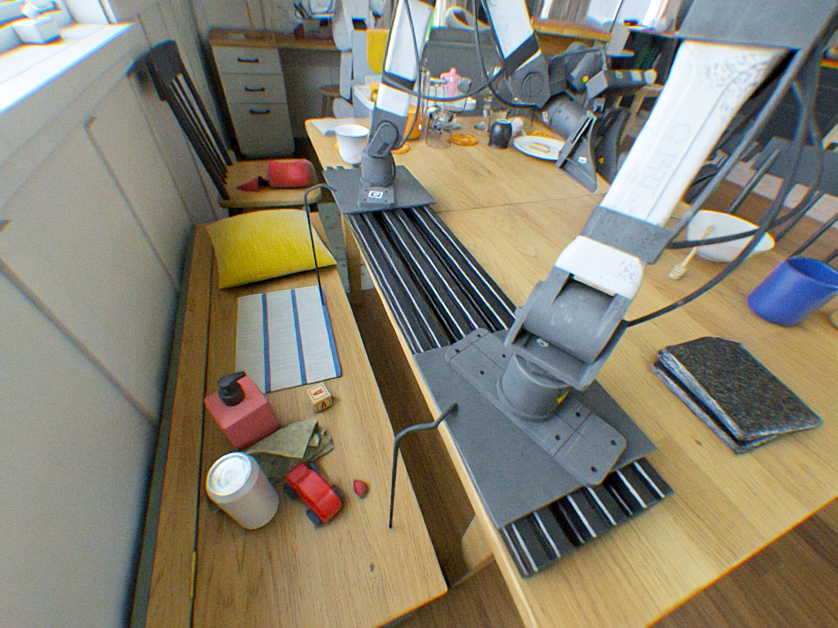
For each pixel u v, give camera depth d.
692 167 0.236
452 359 0.392
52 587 0.377
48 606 0.368
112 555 0.479
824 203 3.093
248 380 0.597
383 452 0.656
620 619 0.283
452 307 0.479
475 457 0.323
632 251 0.255
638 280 0.259
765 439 0.408
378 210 0.656
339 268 1.786
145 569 0.501
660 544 0.325
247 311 0.879
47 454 0.408
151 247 0.836
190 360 0.765
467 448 0.328
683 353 0.461
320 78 2.866
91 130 0.656
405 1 0.487
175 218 1.062
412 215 0.706
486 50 3.017
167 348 0.802
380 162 0.661
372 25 2.034
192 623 0.472
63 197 0.542
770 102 0.206
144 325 0.715
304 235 0.999
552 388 0.307
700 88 0.227
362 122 1.173
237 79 2.274
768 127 3.618
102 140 0.687
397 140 0.633
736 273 0.686
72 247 0.537
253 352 0.789
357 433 0.678
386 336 1.479
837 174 0.902
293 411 0.700
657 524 0.338
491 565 0.923
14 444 0.369
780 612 0.905
